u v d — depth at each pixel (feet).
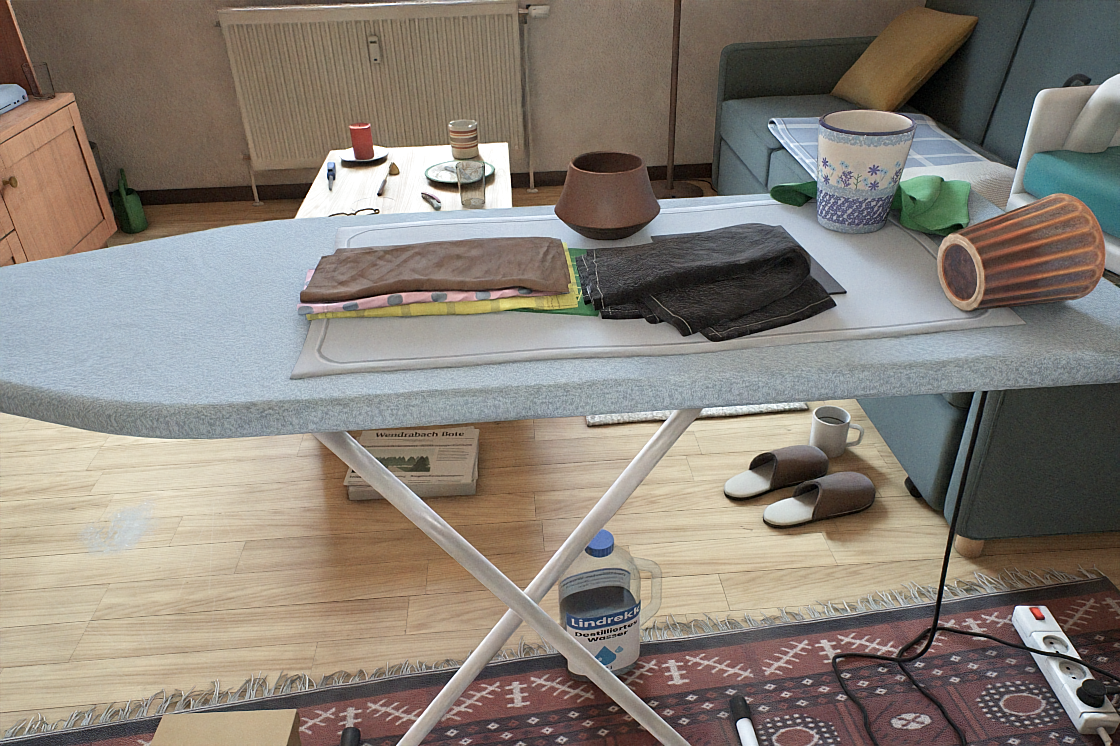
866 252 2.568
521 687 4.726
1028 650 4.702
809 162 7.746
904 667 4.747
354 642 5.058
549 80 11.264
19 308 2.412
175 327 2.287
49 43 10.642
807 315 2.202
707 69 11.334
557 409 2.001
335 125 11.063
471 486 6.149
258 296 2.437
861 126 2.720
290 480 6.406
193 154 11.452
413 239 2.761
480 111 11.119
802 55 10.145
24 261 8.315
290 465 6.566
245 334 2.242
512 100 11.074
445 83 10.907
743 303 2.179
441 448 6.396
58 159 9.108
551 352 2.104
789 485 6.151
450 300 2.280
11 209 8.162
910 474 5.904
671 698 4.637
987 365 2.029
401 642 5.047
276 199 11.797
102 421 1.991
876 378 2.020
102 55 10.749
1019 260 2.085
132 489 6.374
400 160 8.266
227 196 11.750
